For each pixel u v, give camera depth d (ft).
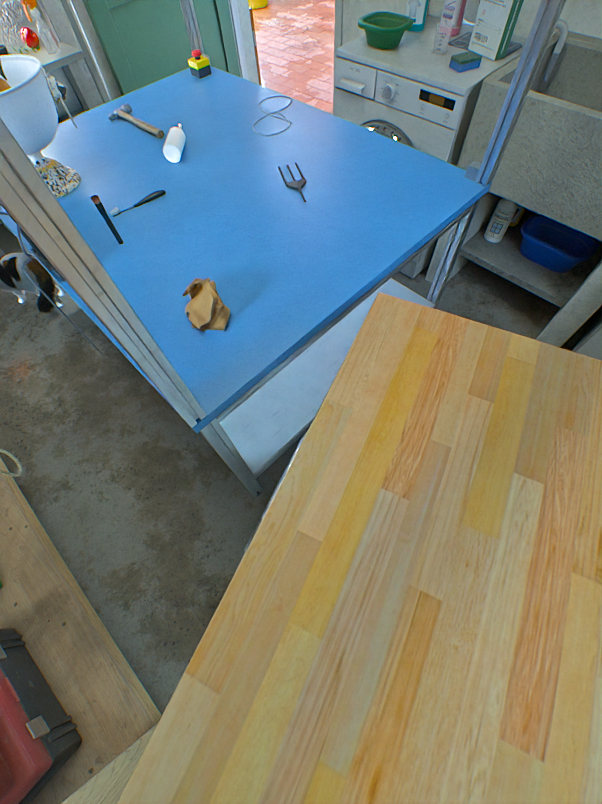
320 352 4.642
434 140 4.350
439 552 1.377
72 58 5.285
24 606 3.340
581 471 1.500
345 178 3.638
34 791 2.541
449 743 1.109
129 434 5.055
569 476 1.492
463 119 4.097
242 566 1.386
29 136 3.152
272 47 11.665
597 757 1.073
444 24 4.412
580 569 1.324
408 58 4.187
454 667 1.202
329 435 1.633
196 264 3.117
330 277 2.964
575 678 1.170
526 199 4.063
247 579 1.363
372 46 4.388
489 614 1.271
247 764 1.107
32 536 3.650
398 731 1.129
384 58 4.214
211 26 7.169
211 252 3.184
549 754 1.083
